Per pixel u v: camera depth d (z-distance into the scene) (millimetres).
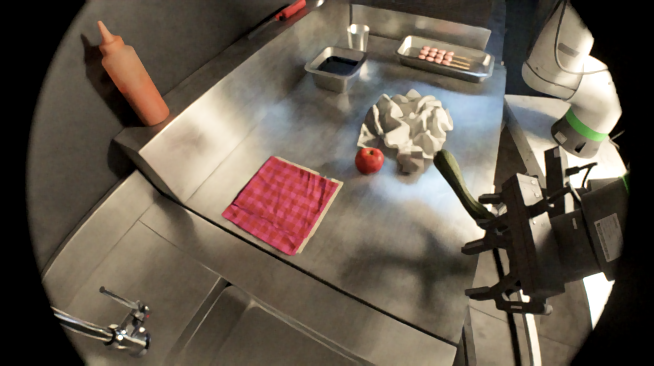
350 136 690
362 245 512
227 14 619
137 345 392
